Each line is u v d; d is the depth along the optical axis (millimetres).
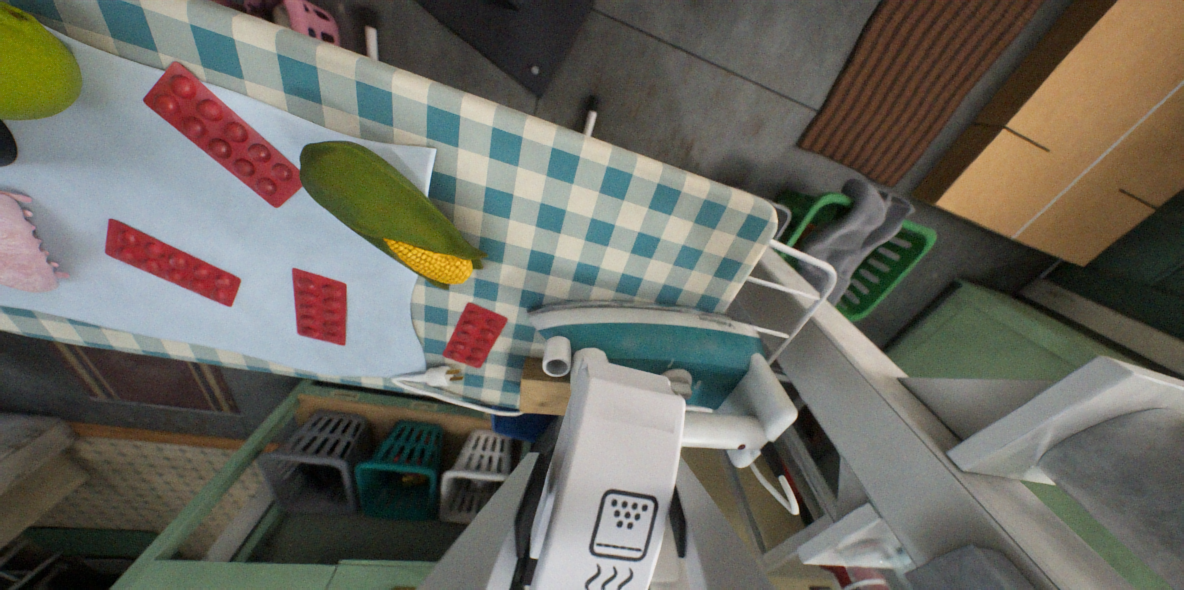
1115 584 254
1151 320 1234
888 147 1142
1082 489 271
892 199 1000
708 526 88
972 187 1143
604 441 99
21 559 2462
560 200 304
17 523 1660
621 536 98
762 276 630
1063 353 1140
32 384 1503
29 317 337
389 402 1619
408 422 1641
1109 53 935
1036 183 1151
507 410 1365
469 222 310
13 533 1654
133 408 1633
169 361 1474
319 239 309
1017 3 935
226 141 257
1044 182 1150
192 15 217
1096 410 257
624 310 363
